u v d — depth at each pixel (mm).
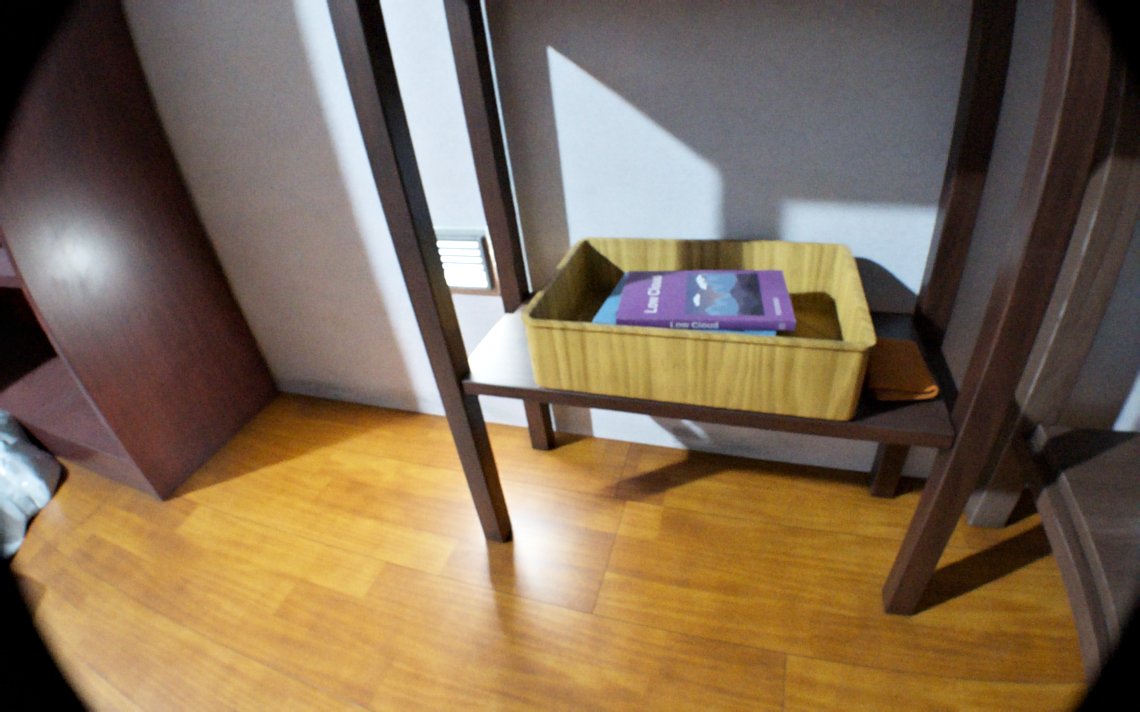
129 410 839
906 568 572
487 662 633
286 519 854
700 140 628
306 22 684
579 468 892
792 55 549
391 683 617
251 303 1041
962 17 478
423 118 716
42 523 868
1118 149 420
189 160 884
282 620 697
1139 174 422
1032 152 349
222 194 904
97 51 711
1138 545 430
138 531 848
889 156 573
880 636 602
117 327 811
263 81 754
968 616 602
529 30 614
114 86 753
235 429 1055
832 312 648
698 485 836
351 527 831
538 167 707
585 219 728
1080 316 514
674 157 648
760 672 588
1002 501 670
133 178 811
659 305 574
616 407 571
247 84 764
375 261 881
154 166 844
